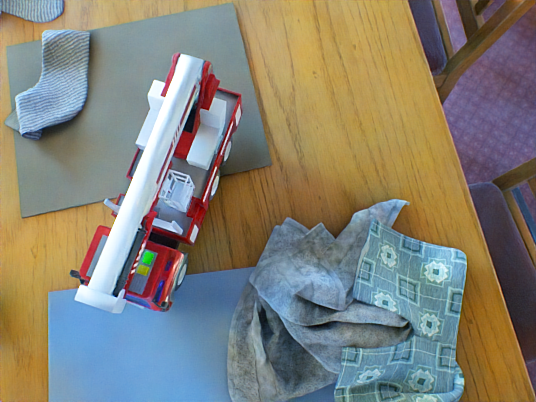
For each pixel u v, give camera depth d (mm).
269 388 546
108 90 684
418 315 571
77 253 625
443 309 580
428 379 553
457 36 1546
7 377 585
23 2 726
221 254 622
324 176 649
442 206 636
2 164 660
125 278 467
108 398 573
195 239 597
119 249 469
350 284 573
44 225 636
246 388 553
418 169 650
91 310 601
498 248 901
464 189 642
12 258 624
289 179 649
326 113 674
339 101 679
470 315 598
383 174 649
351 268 582
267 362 550
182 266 565
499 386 575
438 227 628
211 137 554
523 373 578
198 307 600
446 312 578
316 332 548
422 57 696
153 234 597
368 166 652
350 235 593
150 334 592
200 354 585
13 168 658
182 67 516
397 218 632
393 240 613
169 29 710
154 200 506
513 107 1476
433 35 1036
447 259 599
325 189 644
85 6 727
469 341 589
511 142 1446
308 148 660
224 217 635
